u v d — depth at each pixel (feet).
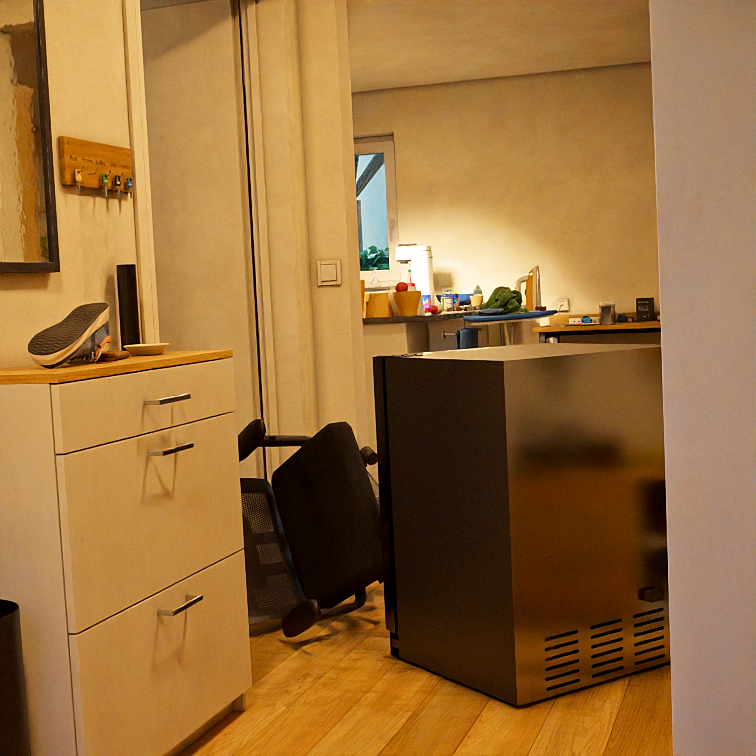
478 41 22.421
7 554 7.347
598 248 25.970
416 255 25.253
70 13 8.979
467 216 26.829
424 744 8.734
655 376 10.039
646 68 25.328
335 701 9.768
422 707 9.523
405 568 10.556
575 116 25.886
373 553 11.197
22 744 6.963
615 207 25.781
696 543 3.220
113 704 7.622
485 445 9.425
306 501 12.106
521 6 19.774
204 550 8.896
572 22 21.157
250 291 13.255
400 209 27.309
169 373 8.447
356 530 11.401
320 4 13.269
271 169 13.003
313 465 11.908
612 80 25.573
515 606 9.294
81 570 7.314
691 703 3.259
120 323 9.420
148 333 9.932
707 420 3.184
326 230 13.471
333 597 11.757
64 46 8.894
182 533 8.573
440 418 9.918
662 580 10.171
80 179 8.901
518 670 9.334
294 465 12.179
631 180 25.626
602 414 9.724
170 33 13.238
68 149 8.821
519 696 9.349
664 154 3.161
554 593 9.509
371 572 11.201
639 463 9.972
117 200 9.580
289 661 10.915
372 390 19.961
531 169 26.286
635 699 9.453
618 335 25.992
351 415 13.562
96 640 7.453
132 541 7.904
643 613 10.824
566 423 9.515
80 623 7.287
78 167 8.945
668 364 3.204
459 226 26.907
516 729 8.947
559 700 9.526
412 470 10.336
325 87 13.332
